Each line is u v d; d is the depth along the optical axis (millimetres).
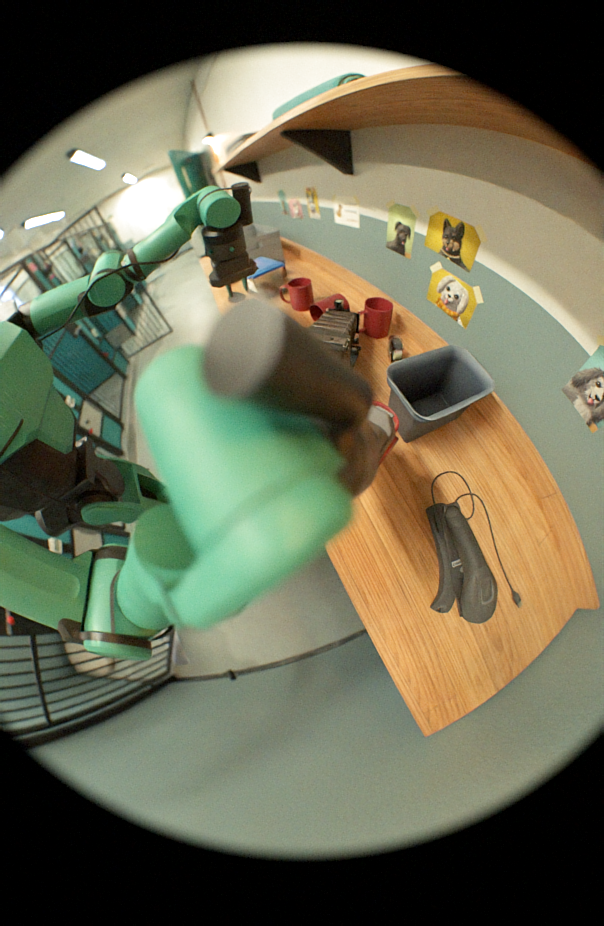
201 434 75
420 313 508
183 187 1079
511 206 127
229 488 67
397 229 378
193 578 71
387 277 535
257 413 87
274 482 68
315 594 1119
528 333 258
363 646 810
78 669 851
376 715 337
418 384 433
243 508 64
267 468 71
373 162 254
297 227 771
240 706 551
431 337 501
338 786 122
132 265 264
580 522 244
